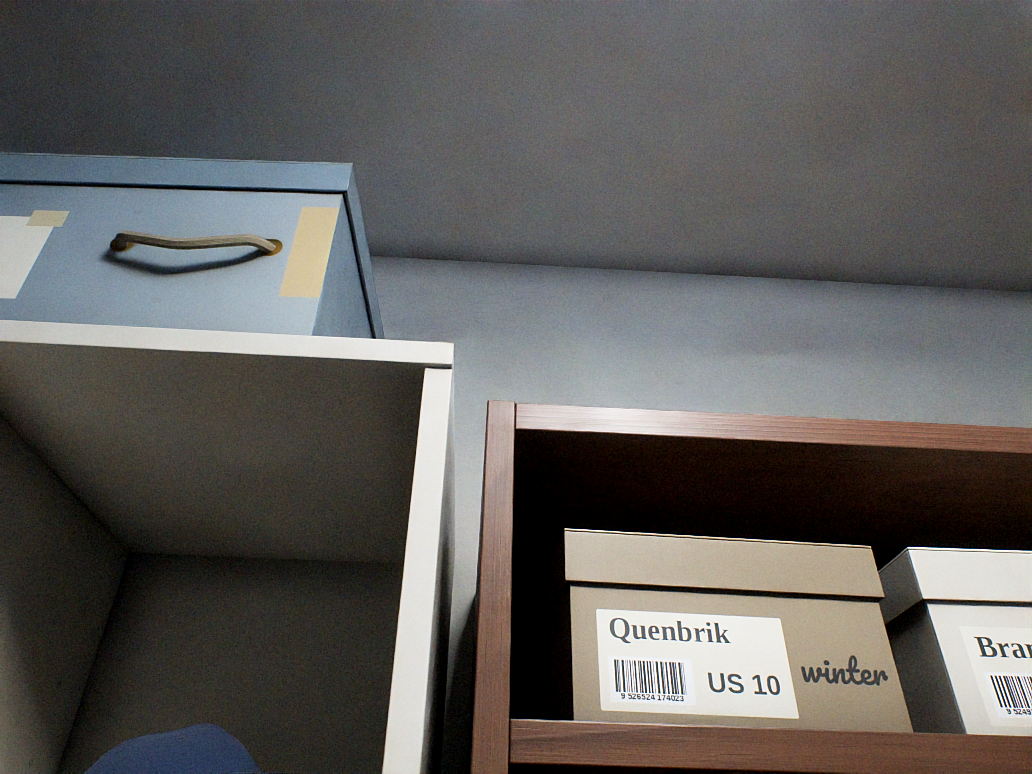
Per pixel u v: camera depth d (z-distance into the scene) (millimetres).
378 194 999
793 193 982
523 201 1003
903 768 386
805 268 1096
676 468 531
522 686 670
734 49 820
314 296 556
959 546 632
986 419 986
